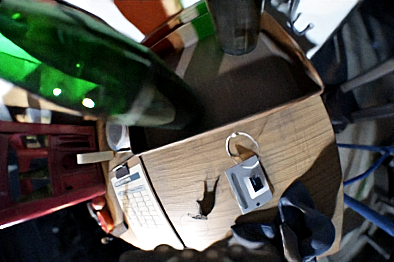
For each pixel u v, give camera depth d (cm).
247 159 13.9
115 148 20.3
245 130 14.8
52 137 18.8
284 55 10.9
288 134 12.3
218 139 16.3
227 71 15.6
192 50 18.3
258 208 13.1
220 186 15.7
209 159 16.7
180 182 18.5
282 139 12.6
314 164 10.3
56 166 17.9
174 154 19.2
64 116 25.5
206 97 16.8
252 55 14.0
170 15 14.5
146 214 21.6
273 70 12.8
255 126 14.2
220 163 16.0
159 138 20.1
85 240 120.9
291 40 8.2
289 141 12.2
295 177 11.4
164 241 19.4
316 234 5.6
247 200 12.6
